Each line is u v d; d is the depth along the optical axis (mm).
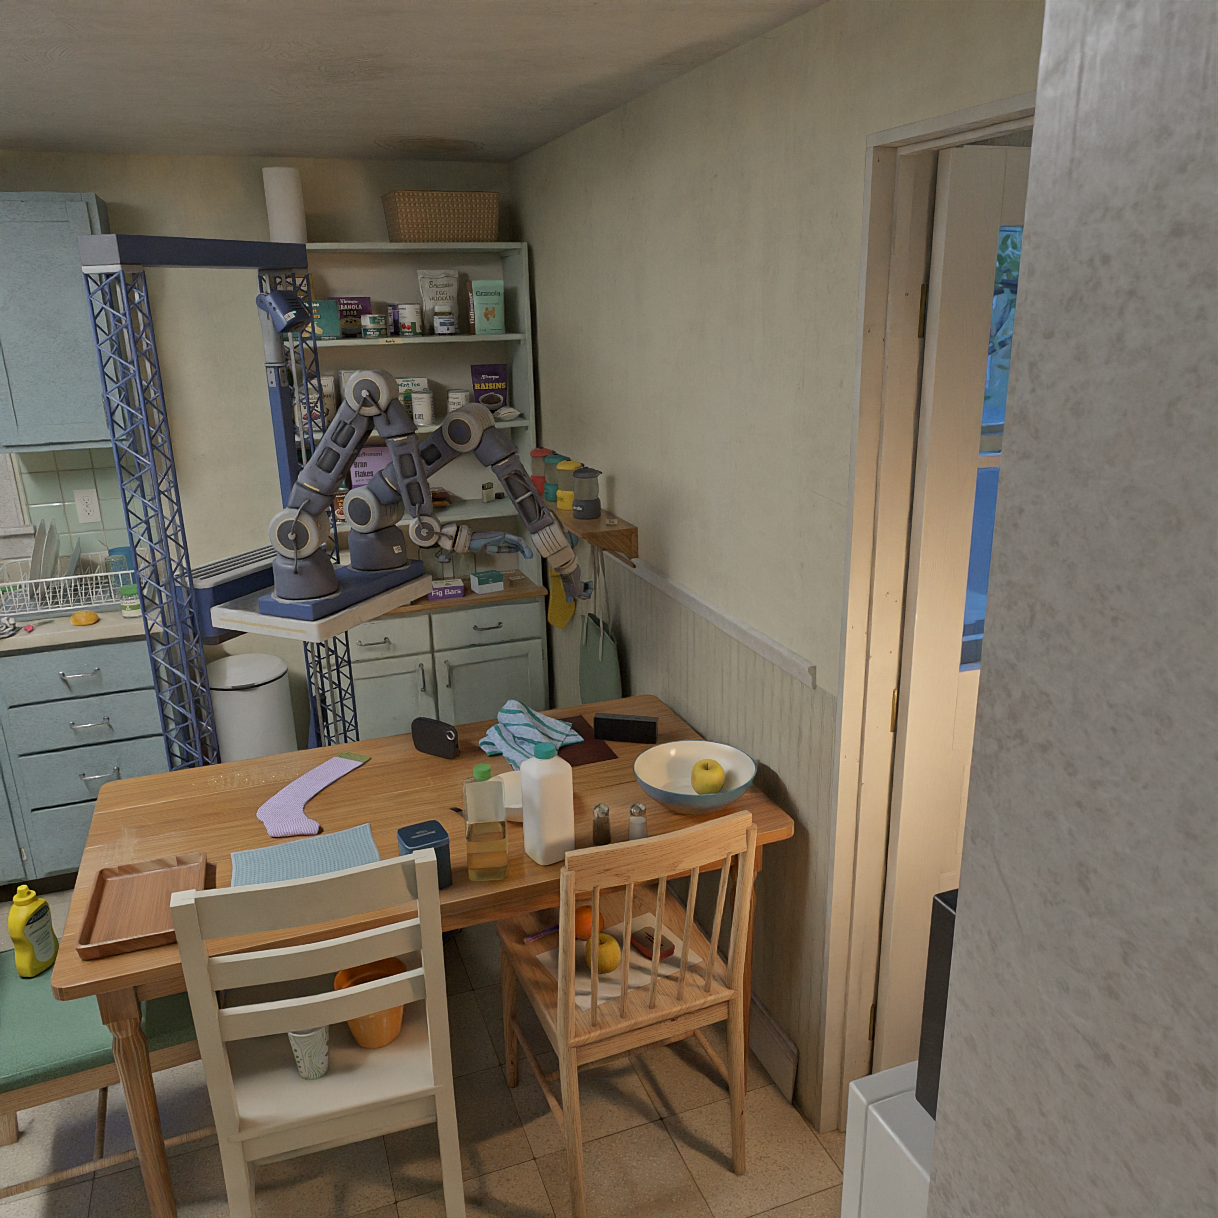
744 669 2314
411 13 1708
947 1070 354
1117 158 241
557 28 1823
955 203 1662
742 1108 2119
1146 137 233
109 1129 2312
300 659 3833
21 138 2864
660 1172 2166
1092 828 275
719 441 2286
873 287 1700
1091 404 257
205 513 3565
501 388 3688
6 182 3092
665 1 1671
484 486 3759
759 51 1915
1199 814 242
